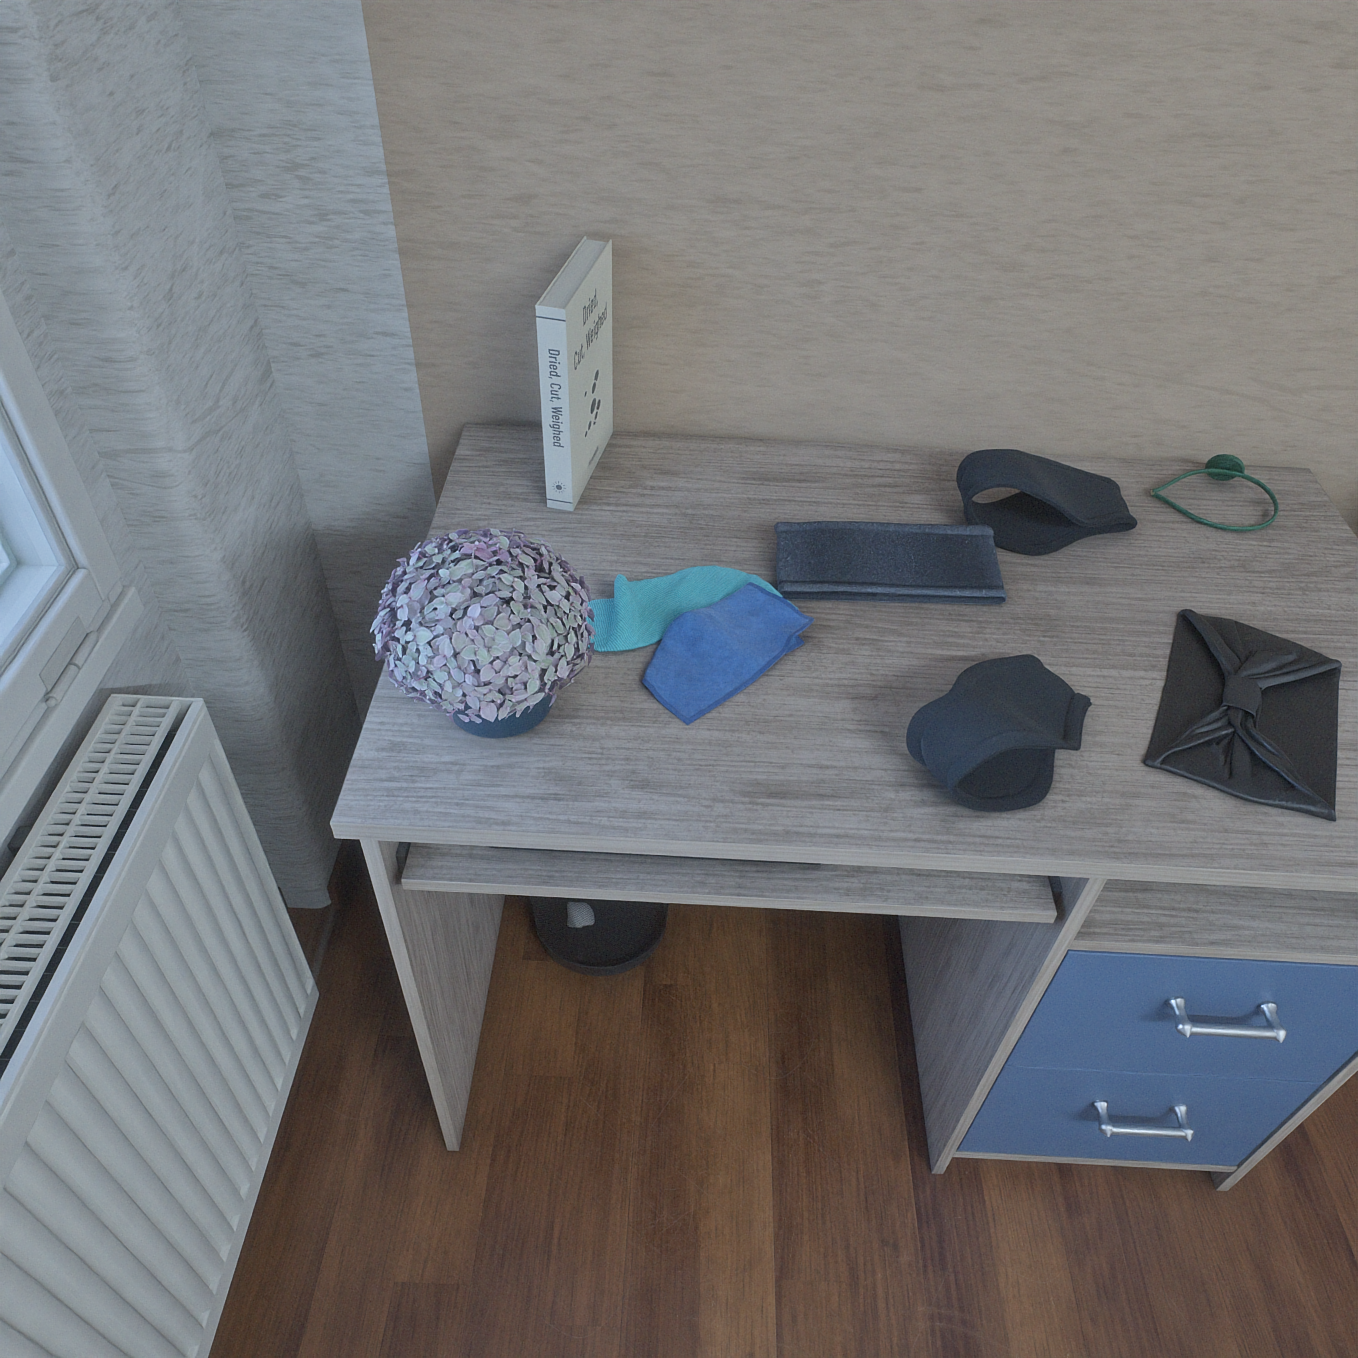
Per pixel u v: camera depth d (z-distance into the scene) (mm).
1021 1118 1339
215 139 1165
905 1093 1548
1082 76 1095
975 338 1297
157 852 1007
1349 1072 1216
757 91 1113
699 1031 1602
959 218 1198
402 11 1073
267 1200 1408
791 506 1278
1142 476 1357
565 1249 1381
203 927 1128
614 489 1287
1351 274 1229
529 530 1222
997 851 925
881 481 1324
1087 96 1107
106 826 1047
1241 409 1353
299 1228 1386
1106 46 1075
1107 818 957
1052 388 1341
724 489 1297
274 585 1403
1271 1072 1229
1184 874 928
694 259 1240
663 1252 1384
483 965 1579
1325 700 1075
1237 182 1162
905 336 1298
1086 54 1081
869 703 1047
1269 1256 1414
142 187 1024
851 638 1114
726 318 1289
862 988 1665
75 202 943
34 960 937
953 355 1314
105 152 958
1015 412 1366
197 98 1125
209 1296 1188
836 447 1375
